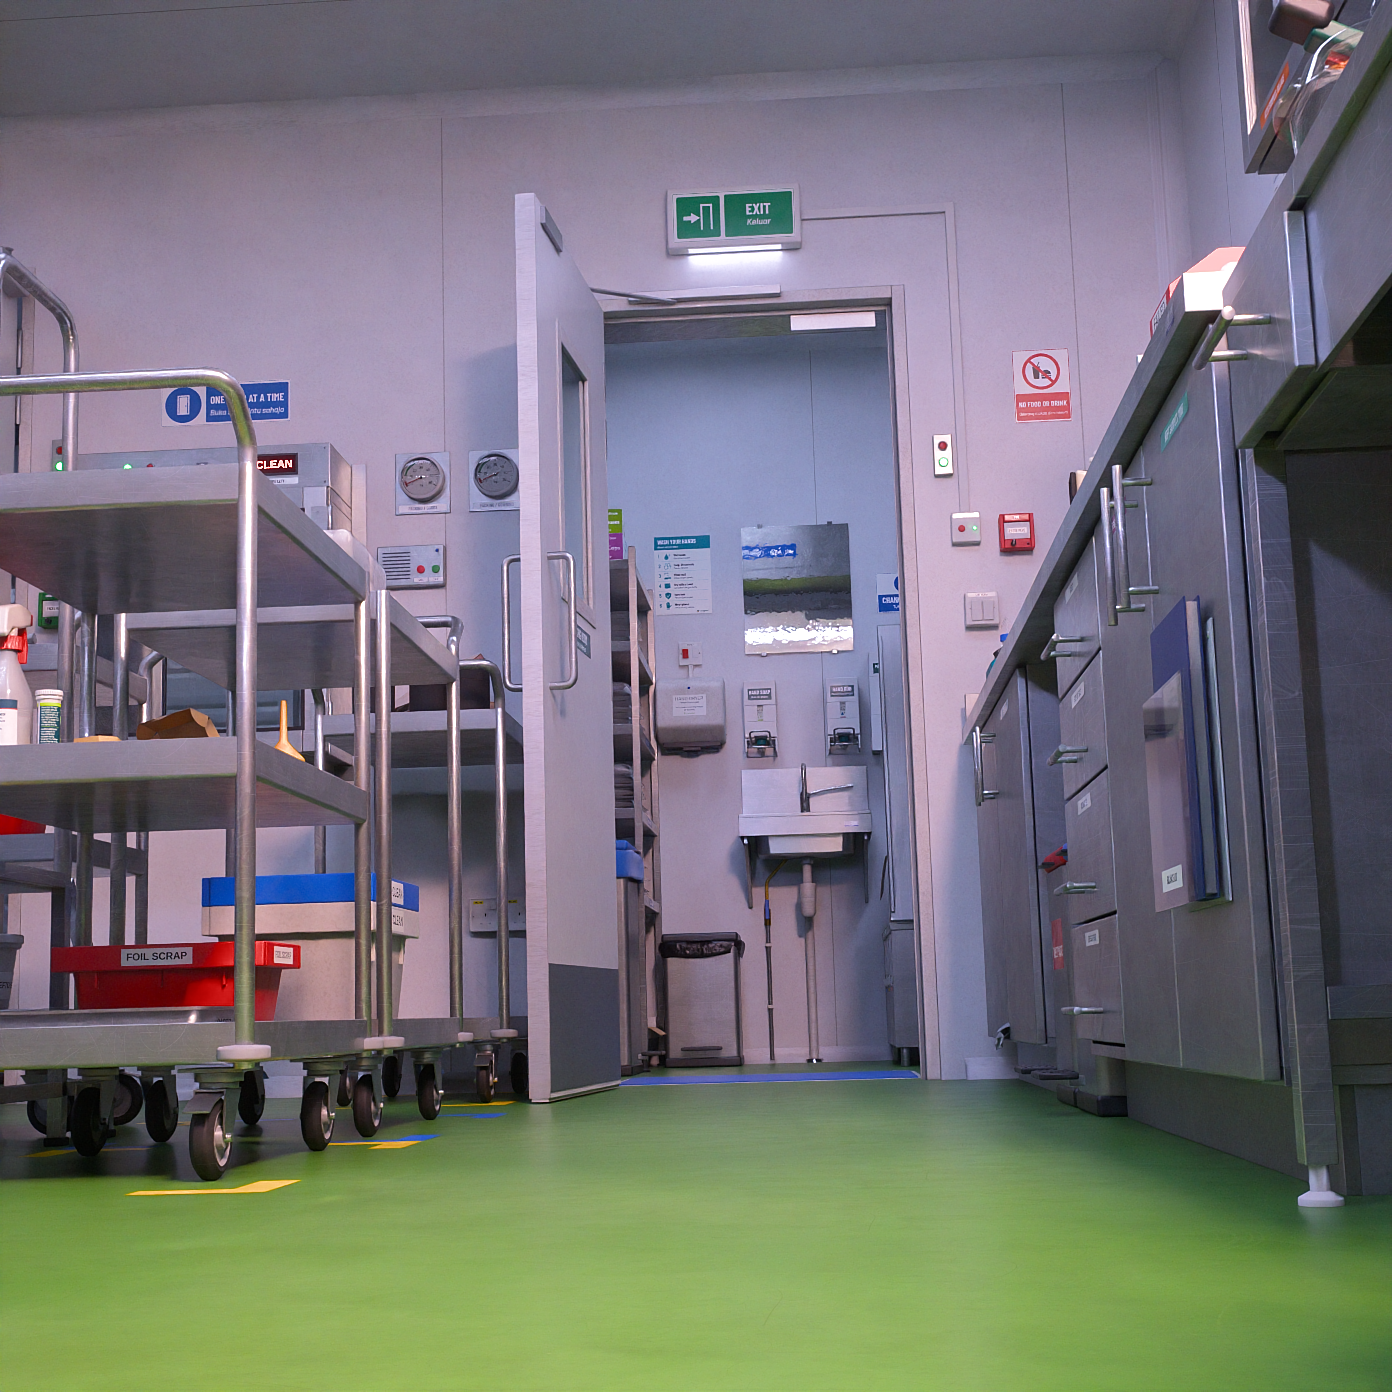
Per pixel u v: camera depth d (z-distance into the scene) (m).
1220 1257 1.438
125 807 2.786
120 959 2.794
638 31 5.250
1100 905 2.905
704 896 7.371
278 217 5.589
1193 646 2.025
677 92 5.554
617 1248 1.601
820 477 7.581
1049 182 5.455
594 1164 2.520
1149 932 2.477
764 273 5.470
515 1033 4.479
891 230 5.464
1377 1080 1.857
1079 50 5.424
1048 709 3.957
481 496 5.424
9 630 2.597
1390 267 1.421
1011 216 5.448
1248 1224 1.643
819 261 5.465
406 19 5.152
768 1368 1.043
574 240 5.521
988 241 5.441
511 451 5.437
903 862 6.442
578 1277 1.429
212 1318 1.279
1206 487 2.018
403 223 5.562
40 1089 3.185
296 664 3.686
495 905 5.220
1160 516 2.288
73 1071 5.265
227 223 5.597
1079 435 5.343
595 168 5.549
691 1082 5.340
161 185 5.627
